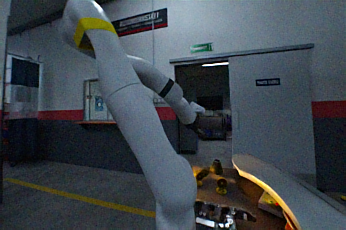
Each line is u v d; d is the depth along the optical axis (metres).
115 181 2.133
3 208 1.494
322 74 1.713
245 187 0.662
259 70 1.891
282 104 1.791
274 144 1.796
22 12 3.138
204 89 5.422
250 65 1.927
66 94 2.981
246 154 0.836
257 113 1.875
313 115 1.723
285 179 0.475
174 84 0.426
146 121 0.239
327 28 1.715
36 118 3.119
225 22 2.097
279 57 1.825
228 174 0.807
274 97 1.823
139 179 2.193
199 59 2.151
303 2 1.805
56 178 2.222
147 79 0.384
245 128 1.909
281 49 1.811
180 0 2.325
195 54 2.209
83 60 2.884
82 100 2.836
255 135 1.868
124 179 2.197
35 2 2.873
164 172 0.228
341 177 1.605
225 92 5.194
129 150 2.466
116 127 2.565
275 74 1.831
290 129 1.751
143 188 1.928
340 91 1.649
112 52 0.250
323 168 1.663
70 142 2.884
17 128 2.766
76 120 2.860
